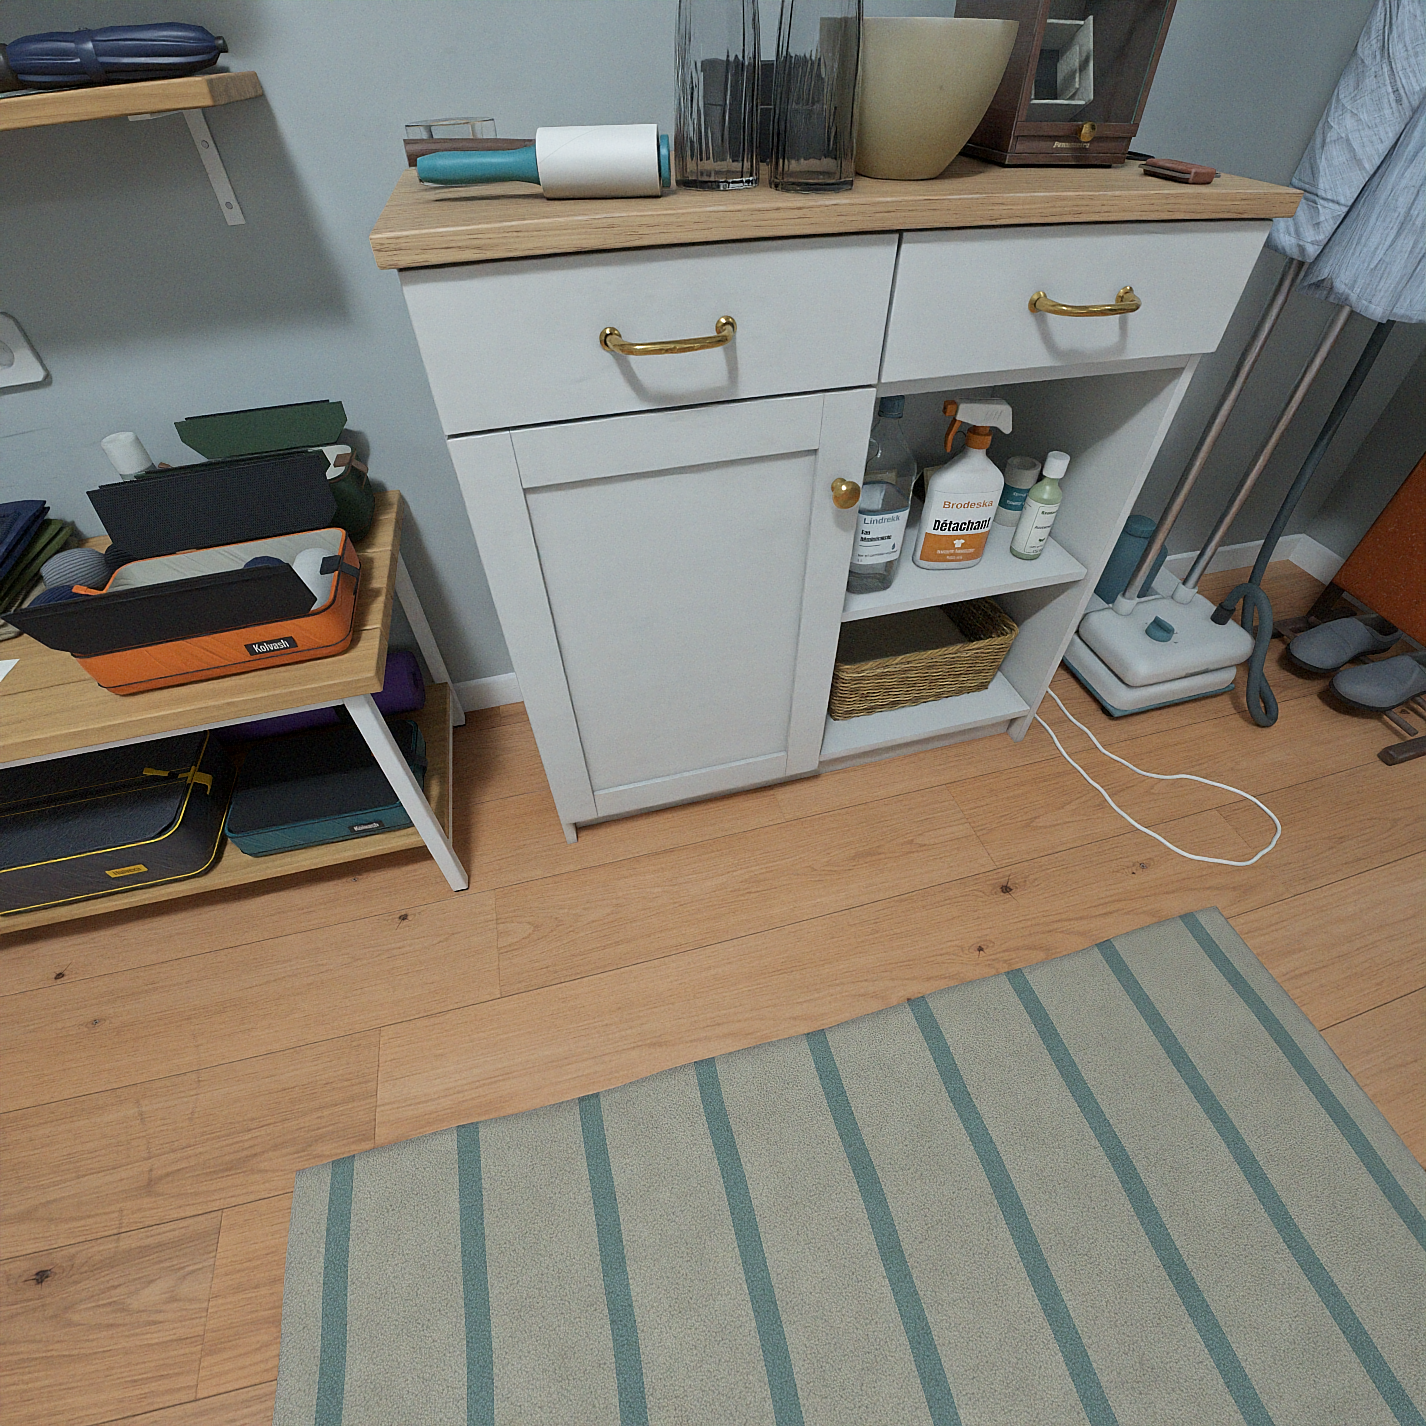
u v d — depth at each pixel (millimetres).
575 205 562
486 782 1269
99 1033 948
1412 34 570
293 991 994
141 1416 664
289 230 794
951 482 935
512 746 1331
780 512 796
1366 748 1297
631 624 856
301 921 1074
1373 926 1037
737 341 638
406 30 699
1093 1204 793
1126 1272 746
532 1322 726
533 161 559
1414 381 1409
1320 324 1272
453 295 552
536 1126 861
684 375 648
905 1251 767
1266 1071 889
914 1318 724
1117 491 952
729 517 783
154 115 588
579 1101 882
